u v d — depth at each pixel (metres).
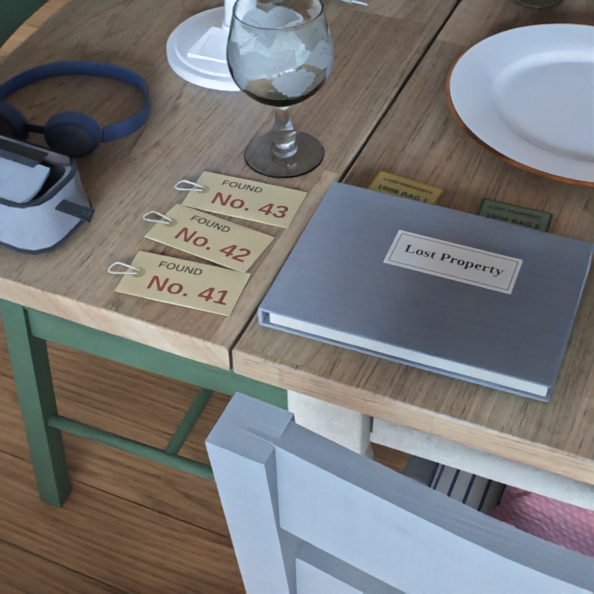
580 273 0.833
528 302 0.811
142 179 0.951
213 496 1.612
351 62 1.077
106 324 0.847
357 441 0.884
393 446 0.907
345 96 1.034
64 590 1.497
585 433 0.746
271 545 0.629
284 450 0.556
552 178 0.913
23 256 0.884
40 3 1.233
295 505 0.586
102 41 1.118
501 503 0.970
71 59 1.095
